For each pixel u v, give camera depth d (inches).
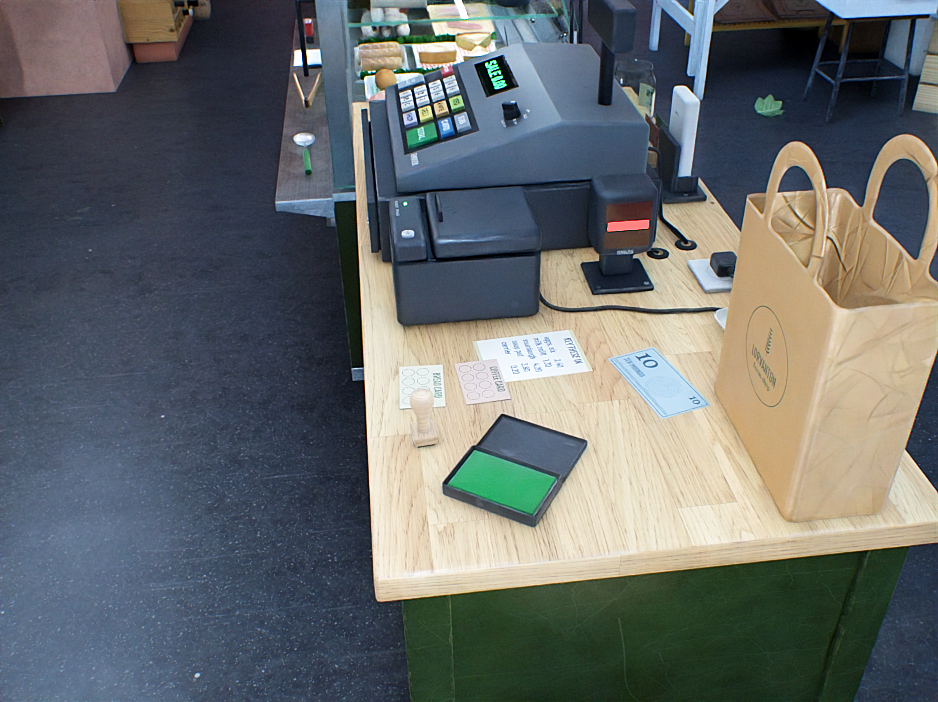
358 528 86.37
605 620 40.49
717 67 189.58
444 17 127.68
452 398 44.70
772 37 205.25
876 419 34.99
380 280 53.77
